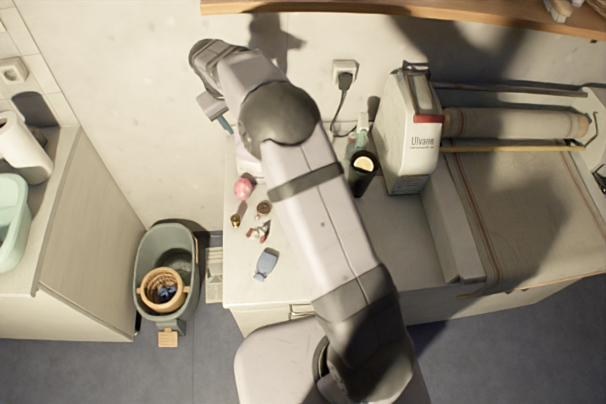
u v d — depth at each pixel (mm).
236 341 1602
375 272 360
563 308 1740
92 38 858
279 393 474
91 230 1169
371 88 1130
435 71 1085
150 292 1613
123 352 1527
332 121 1158
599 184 1218
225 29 901
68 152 1037
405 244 1038
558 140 1158
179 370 1508
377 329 361
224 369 1528
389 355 366
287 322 537
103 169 1293
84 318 1089
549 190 1051
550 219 988
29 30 795
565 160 1122
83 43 865
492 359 1591
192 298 1538
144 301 1404
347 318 346
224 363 1543
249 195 1064
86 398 1392
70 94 1003
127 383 1452
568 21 718
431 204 1055
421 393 480
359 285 353
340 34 950
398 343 377
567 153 1136
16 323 1144
